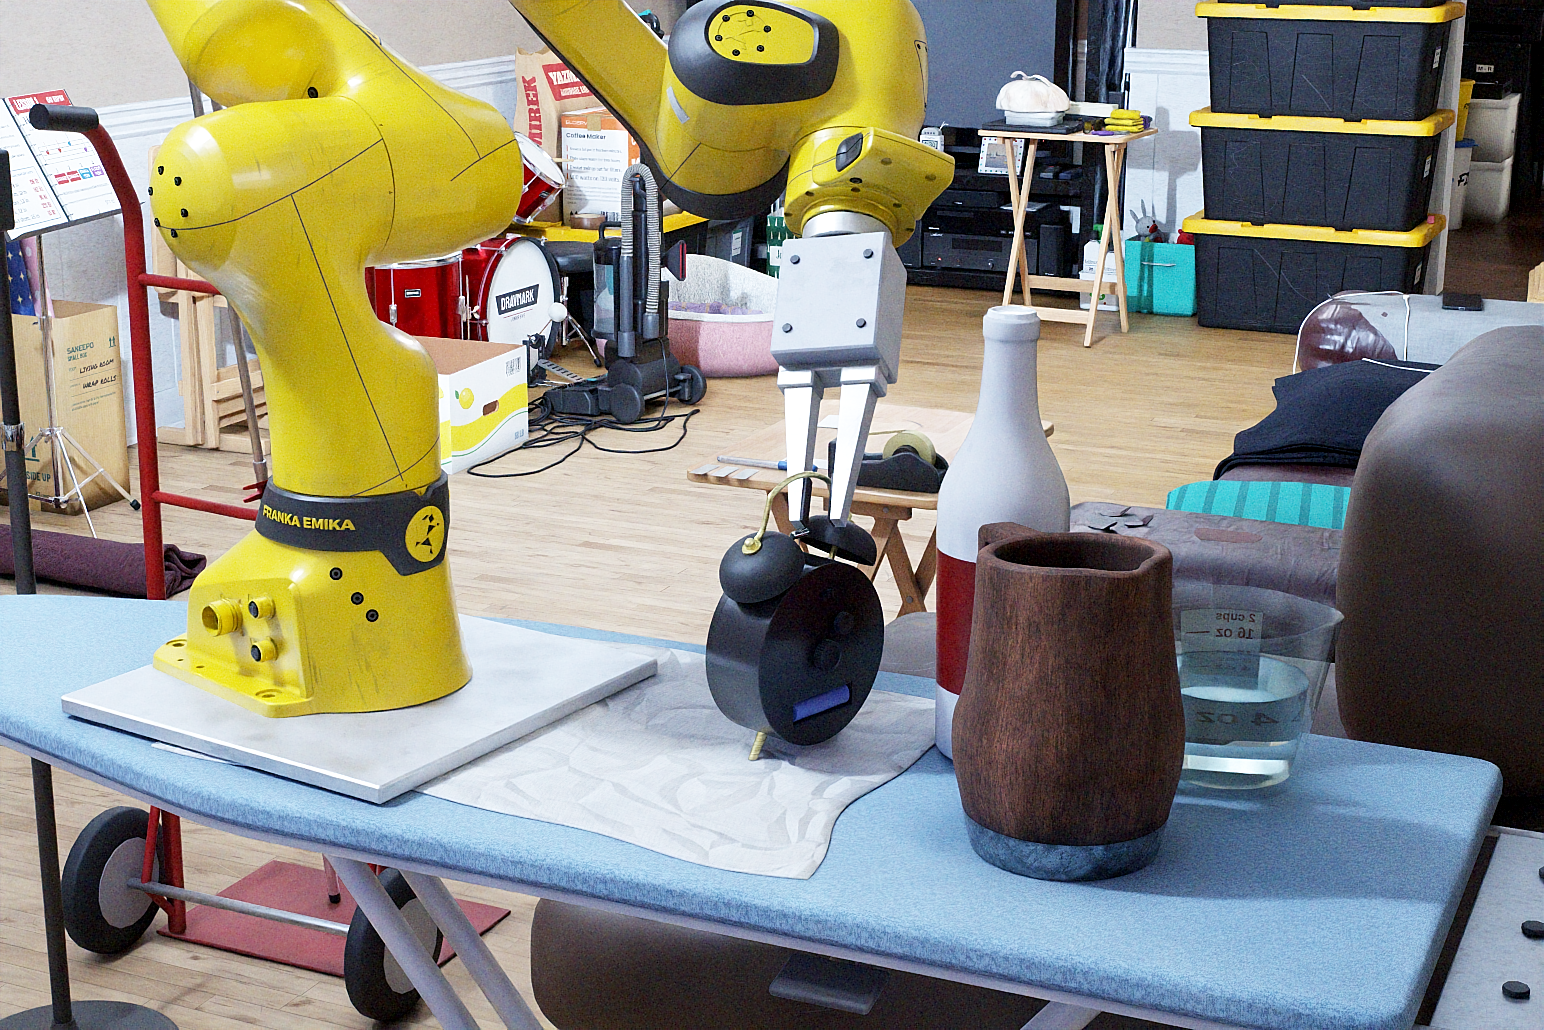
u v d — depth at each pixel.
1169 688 1.250
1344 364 4.196
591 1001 1.908
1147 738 1.237
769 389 6.607
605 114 7.225
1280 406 4.039
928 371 6.860
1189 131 7.923
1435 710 1.727
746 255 8.322
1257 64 7.275
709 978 1.851
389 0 6.826
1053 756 1.230
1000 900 1.238
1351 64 7.150
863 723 1.497
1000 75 8.224
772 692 1.405
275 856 3.432
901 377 6.775
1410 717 1.739
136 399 2.965
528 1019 1.604
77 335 5.196
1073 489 5.530
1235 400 6.492
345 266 1.410
